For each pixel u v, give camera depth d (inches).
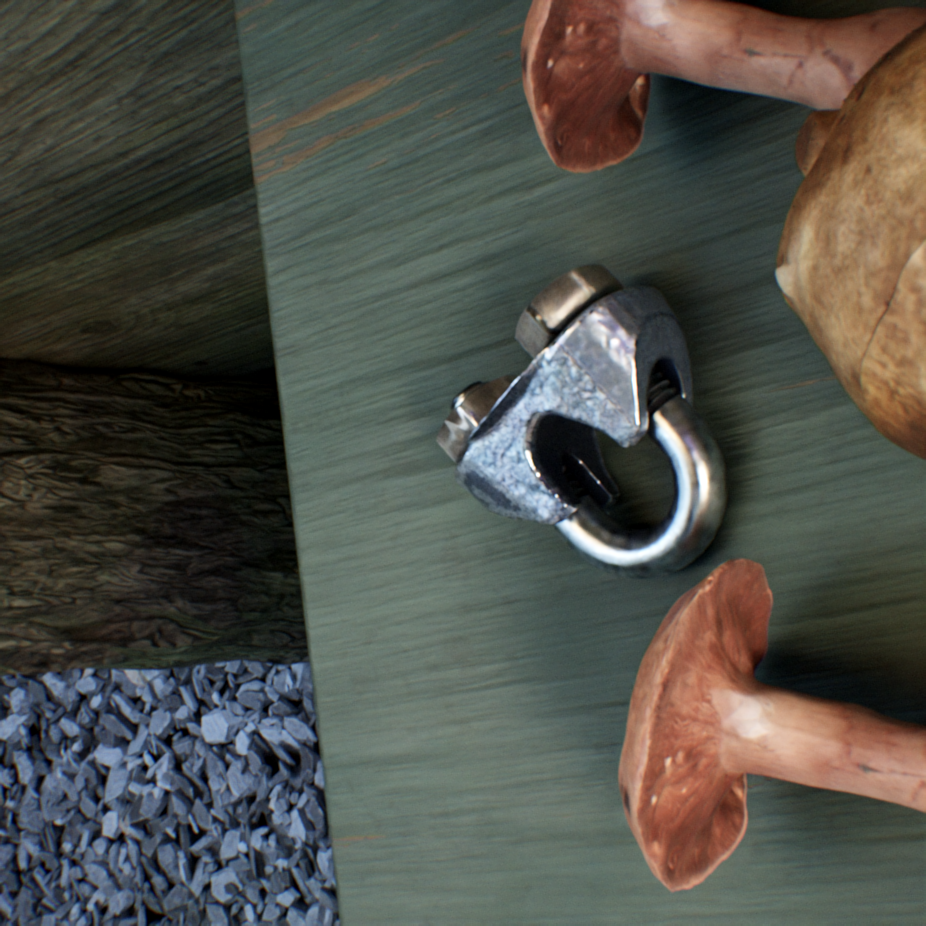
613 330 10.04
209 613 41.43
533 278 11.29
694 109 10.53
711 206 10.44
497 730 11.38
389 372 12.08
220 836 52.45
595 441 10.83
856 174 7.69
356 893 12.15
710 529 10.19
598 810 10.85
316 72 12.61
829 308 7.87
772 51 9.23
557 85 9.59
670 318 10.26
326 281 12.49
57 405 39.49
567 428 10.68
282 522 42.05
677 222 10.59
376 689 12.08
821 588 9.90
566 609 11.05
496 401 10.65
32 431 38.70
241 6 13.14
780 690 9.23
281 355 12.77
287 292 12.74
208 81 26.86
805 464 9.99
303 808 50.61
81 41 25.42
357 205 12.31
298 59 12.73
